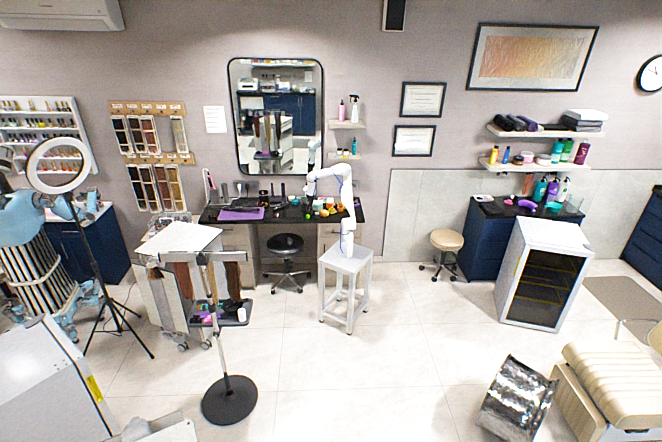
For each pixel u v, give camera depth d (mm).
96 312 3218
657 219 3653
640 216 3840
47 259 2697
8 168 2438
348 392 2615
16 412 1643
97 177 3297
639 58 3049
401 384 2682
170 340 2974
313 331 3096
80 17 2507
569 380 2367
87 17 2509
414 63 2965
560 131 3108
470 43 2914
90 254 2465
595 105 3230
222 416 2409
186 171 3318
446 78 3039
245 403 2489
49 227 3158
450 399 2589
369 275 3076
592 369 2254
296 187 3463
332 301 3253
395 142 3270
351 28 2810
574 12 2845
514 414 2092
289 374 2729
